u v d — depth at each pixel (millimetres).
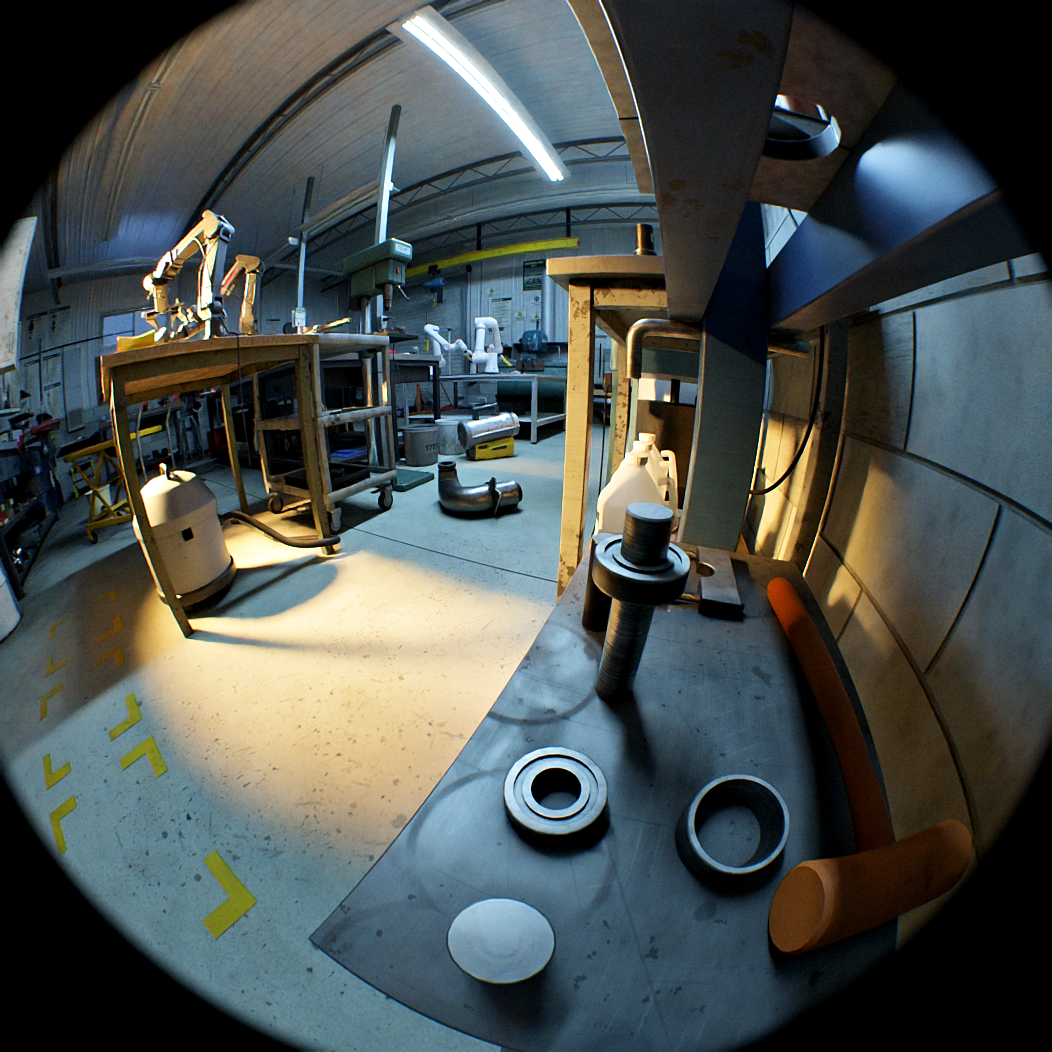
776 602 257
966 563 134
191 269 2995
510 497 1663
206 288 577
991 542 101
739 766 138
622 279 474
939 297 131
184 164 926
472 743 171
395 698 661
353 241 4154
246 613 858
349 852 322
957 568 146
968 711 77
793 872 57
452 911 77
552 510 1745
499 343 3598
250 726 504
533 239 4635
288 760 459
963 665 105
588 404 573
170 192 1154
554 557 1289
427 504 1813
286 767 443
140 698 433
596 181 2795
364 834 360
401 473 2244
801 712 160
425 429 2495
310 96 833
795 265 186
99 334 1940
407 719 611
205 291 580
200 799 300
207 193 1537
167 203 1279
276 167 1706
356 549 1313
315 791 414
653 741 167
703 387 348
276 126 998
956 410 149
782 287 229
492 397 5954
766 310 282
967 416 132
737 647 234
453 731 594
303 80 730
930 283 60
